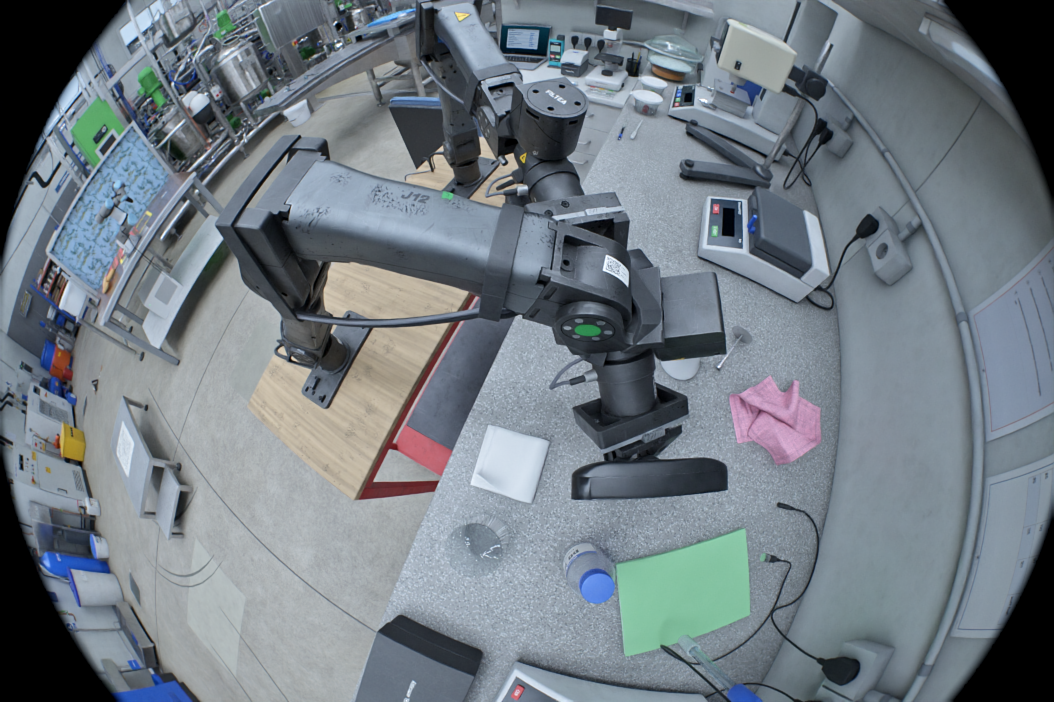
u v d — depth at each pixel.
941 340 0.237
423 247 0.172
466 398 1.185
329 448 0.474
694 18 0.901
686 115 0.799
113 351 1.615
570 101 0.230
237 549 1.110
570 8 1.089
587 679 0.339
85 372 1.521
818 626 0.276
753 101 0.846
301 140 0.153
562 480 0.464
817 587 0.337
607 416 0.298
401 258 0.180
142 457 0.971
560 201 0.284
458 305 0.567
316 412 0.497
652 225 0.642
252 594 1.018
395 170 2.073
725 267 0.596
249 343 1.570
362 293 0.584
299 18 1.168
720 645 0.343
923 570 0.140
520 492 0.442
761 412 0.476
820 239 0.490
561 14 1.140
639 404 0.280
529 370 0.527
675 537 0.424
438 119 0.985
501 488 0.445
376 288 0.587
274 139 2.627
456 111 0.478
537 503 0.452
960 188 0.149
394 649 0.297
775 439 0.440
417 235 0.169
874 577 0.227
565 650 0.362
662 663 0.342
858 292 0.496
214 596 0.956
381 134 2.318
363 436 0.483
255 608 0.986
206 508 1.174
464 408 1.172
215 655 0.753
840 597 0.272
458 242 0.175
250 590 1.026
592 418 0.331
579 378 0.292
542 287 0.190
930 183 0.231
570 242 0.205
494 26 3.153
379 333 0.551
